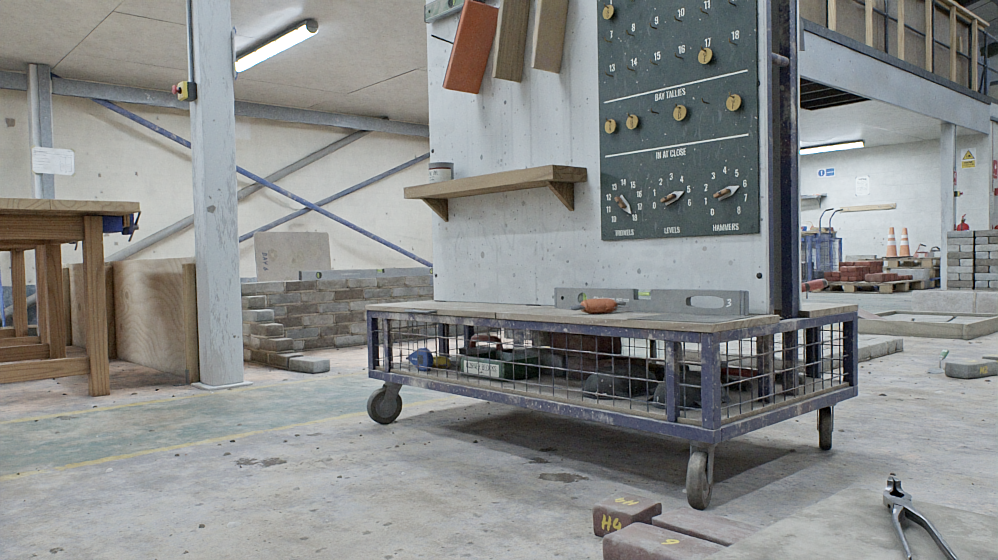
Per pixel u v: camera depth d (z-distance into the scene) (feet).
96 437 7.975
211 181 10.864
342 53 19.480
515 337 9.847
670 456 6.678
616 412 5.736
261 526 5.138
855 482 5.800
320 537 4.906
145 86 22.497
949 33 32.926
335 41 18.409
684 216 6.186
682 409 5.553
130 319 14.111
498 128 7.896
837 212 40.974
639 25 6.444
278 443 7.513
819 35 23.370
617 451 6.892
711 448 5.300
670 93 6.237
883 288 30.699
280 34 17.561
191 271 11.384
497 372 7.093
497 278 8.010
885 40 27.706
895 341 13.006
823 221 41.574
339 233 27.147
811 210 42.057
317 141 26.512
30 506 5.695
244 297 13.888
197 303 11.207
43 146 19.815
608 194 6.781
